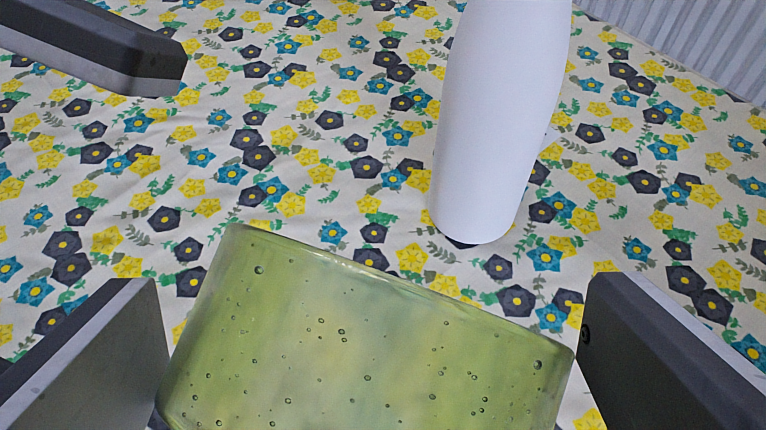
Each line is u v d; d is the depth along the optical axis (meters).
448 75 0.323
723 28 0.921
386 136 0.492
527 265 0.415
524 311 0.392
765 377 0.065
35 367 0.067
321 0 0.614
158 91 0.087
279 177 0.463
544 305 0.395
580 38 0.579
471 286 0.404
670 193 0.457
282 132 0.493
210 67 0.545
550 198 0.453
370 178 0.463
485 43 0.285
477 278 0.408
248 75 0.538
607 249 0.424
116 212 0.439
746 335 0.383
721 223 0.440
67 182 0.457
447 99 0.331
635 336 0.079
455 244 0.425
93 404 0.074
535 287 0.404
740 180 0.466
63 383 0.067
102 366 0.076
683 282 0.408
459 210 0.391
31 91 0.522
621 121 0.506
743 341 0.380
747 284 0.407
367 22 0.591
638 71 0.548
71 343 0.072
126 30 0.076
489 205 0.379
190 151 0.479
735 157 0.482
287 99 0.519
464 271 0.411
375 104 0.516
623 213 0.444
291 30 0.581
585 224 0.438
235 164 0.471
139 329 0.089
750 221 0.441
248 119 0.503
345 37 0.575
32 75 0.535
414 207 0.446
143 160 0.472
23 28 0.073
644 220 0.441
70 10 0.075
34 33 0.074
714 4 0.910
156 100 0.516
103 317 0.080
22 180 0.458
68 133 0.490
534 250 0.423
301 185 0.458
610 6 1.052
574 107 0.517
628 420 0.081
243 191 0.453
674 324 0.077
